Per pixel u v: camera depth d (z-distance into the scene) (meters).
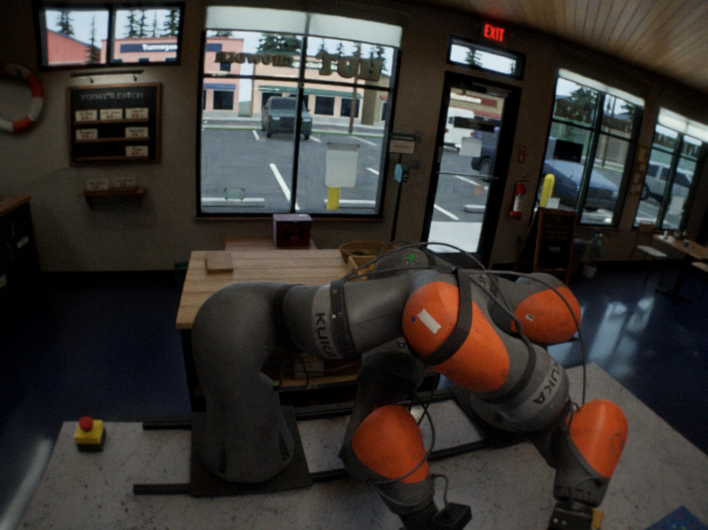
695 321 3.868
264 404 0.815
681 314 4.026
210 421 0.832
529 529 0.781
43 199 2.994
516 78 3.840
